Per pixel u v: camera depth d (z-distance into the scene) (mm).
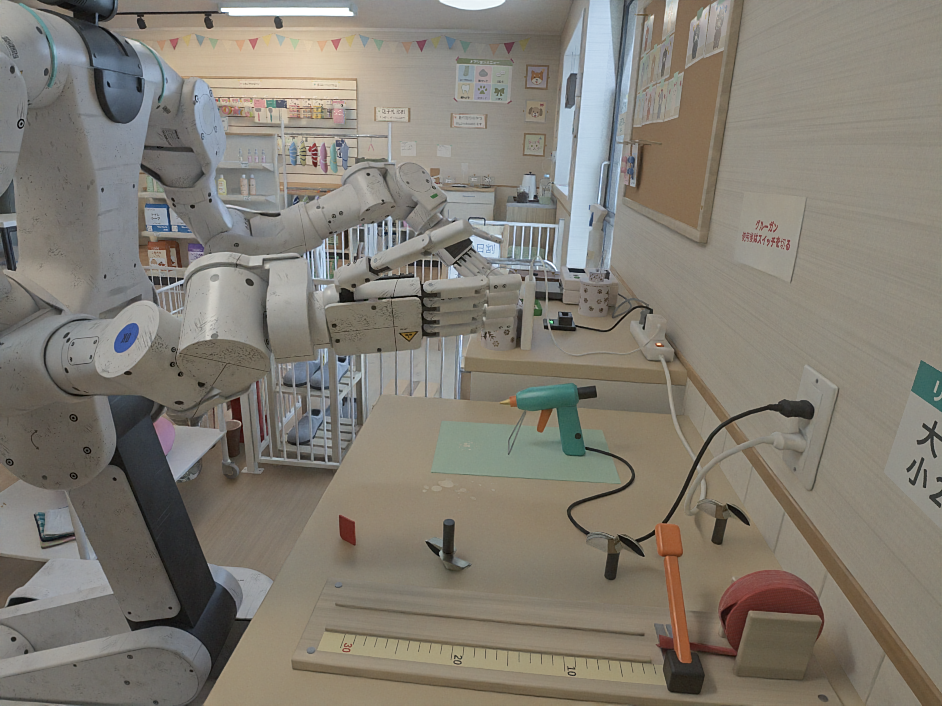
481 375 1119
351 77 6317
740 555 687
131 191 769
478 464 867
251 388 549
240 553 1836
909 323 479
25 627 1047
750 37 865
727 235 924
